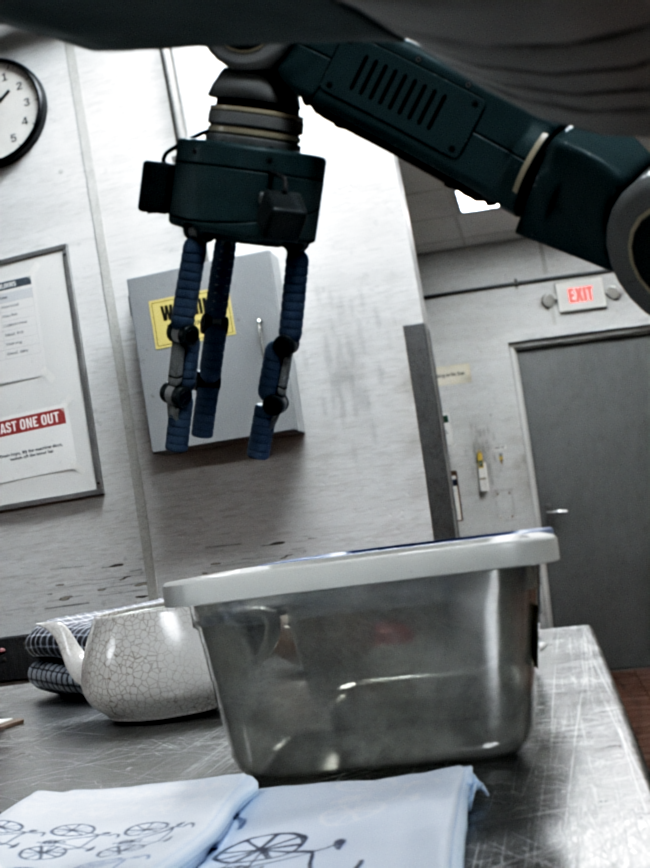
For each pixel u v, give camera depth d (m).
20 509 3.214
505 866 0.391
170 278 2.858
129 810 0.509
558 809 0.453
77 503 3.150
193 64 2.848
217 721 0.851
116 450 3.088
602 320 6.859
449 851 0.381
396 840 0.407
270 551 2.975
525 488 7.211
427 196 5.896
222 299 0.842
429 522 2.815
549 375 7.139
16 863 0.442
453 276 7.171
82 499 3.143
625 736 0.572
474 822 0.456
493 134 0.651
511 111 0.640
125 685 0.876
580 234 0.647
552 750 0.569
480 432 7.266
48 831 0.484
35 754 0.819
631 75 0.144
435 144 0.672
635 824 0.412
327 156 2.764
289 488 2.933
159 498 3.064
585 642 1.005
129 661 0.875
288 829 0.461
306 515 2.927
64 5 0.195
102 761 0.747
